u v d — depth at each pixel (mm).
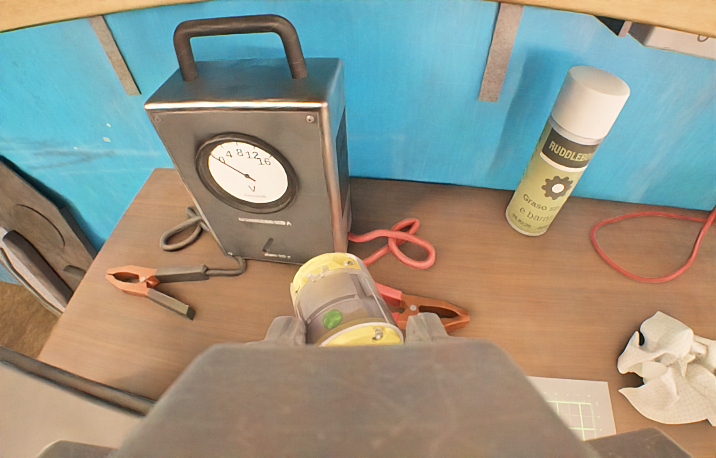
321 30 341
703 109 330
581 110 284
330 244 362
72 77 410
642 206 458
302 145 257
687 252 400
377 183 497
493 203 468
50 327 1209
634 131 375
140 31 353
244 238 375
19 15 92
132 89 417
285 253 389
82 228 768
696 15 71
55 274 817
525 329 349
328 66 261
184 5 326
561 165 334
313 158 267
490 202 469
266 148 255
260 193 309
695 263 388
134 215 472
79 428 133
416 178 500
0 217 692
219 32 223
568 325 348
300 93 234
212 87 248
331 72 254
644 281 372
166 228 454
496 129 412
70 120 477
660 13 73
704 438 257
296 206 318
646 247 409
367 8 317
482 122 407
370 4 313
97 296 384
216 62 279
